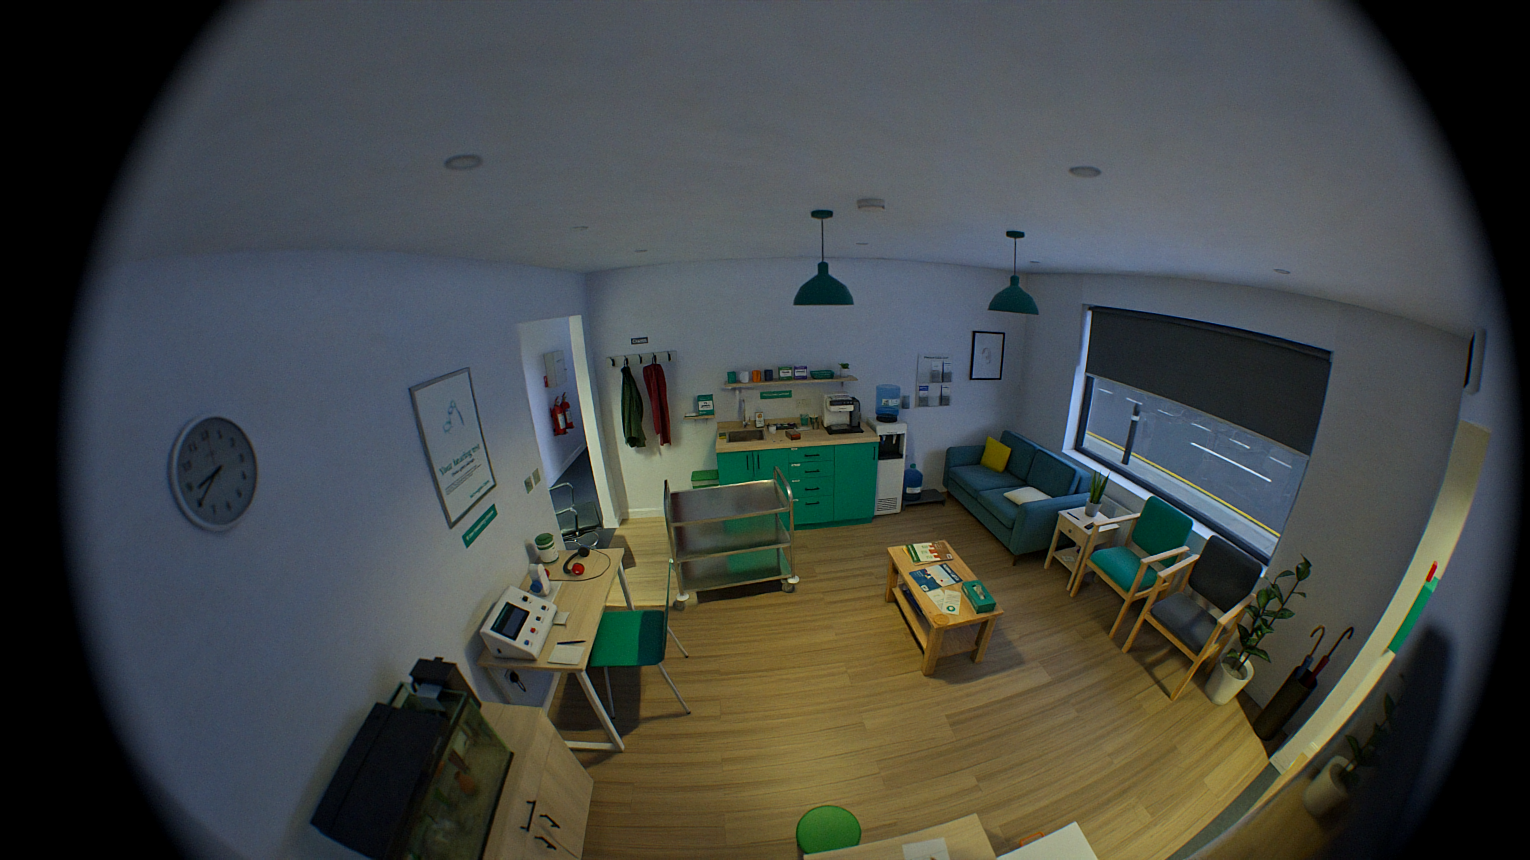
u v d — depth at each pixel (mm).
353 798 450
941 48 387
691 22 336
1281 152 277
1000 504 3353
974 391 4192
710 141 777
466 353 1612
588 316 3409
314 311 697
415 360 1240
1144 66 278
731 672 2352
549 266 2460
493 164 647
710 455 4065
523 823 883
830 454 3619
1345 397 945
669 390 3777
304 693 532
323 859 307
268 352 542
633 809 1467
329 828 341
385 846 386
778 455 3558
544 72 376
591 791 1444
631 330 3523
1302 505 1267
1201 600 2007
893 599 2914
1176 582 2198
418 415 1258
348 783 479
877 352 3908
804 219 1784
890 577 2830
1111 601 2605
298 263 593
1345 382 933
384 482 1060
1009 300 1787
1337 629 905
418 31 186
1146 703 1703
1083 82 379
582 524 3086
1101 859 982
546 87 419
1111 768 1407
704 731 1942
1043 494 3258
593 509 3338
